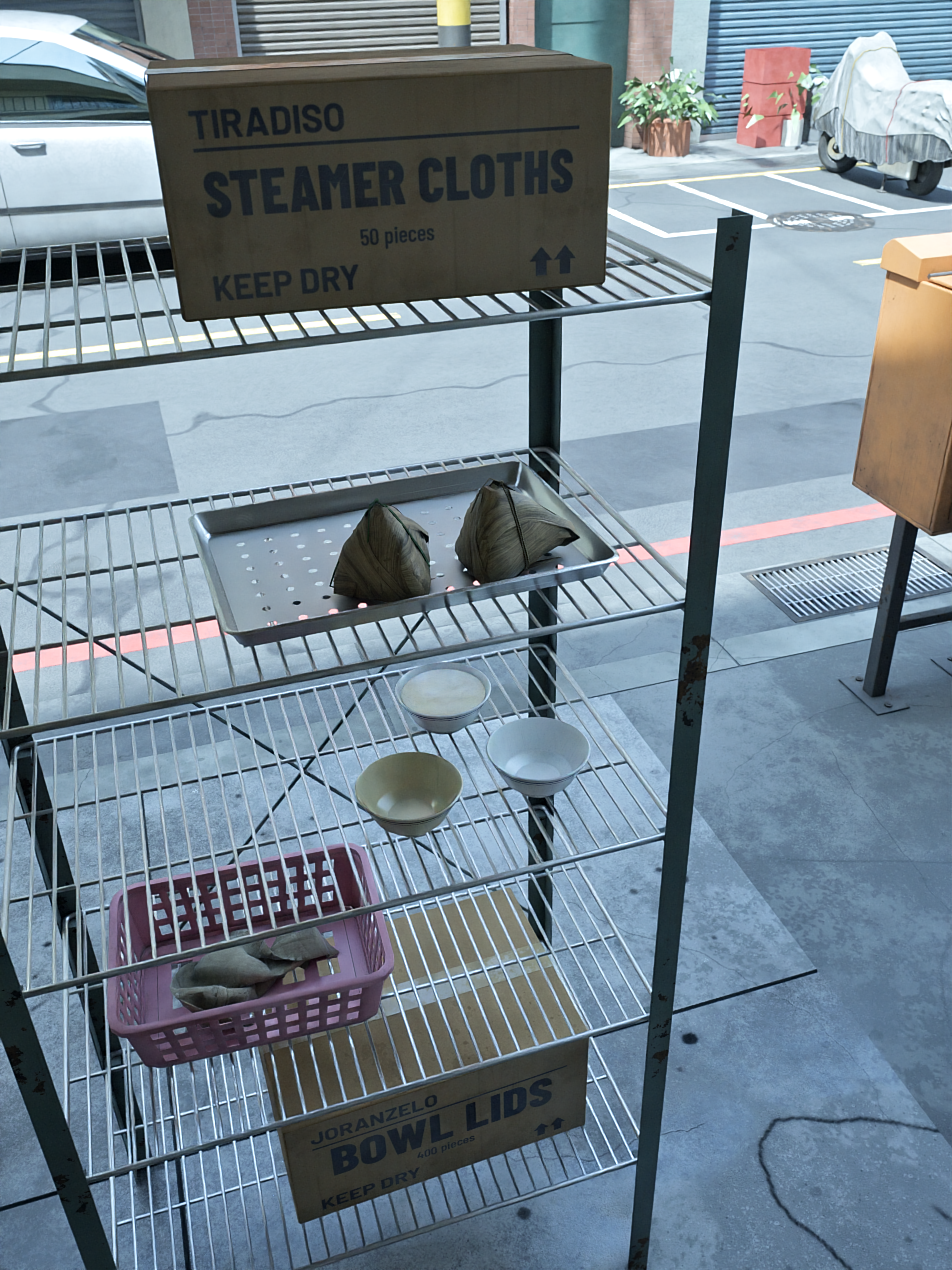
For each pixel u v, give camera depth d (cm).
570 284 94.4
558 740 134.0
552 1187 151.9
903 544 274.7
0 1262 175.0
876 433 270.1
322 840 124.5
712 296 92.4
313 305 90.2
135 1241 147.0
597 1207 180.2
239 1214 180.7
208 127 82.0
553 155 88.9
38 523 127.9
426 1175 152.3
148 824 263.0
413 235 89.3
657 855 249.7
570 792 269.1
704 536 104.3
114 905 144.3
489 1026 138.7
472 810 264.4
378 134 84.9
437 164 87.0
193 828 261.4
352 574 108.0
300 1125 138.7
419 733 142.1
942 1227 176.0
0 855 255.1
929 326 245.5
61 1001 218.8
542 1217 179.0
